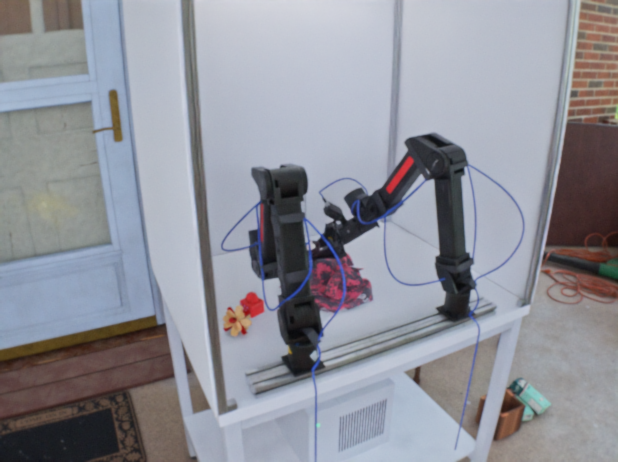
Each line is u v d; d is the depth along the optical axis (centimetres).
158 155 94.7
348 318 120.0
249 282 136.7
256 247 110.2
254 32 134.4
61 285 211.1
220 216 148.9
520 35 112.5
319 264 141.2
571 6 96.1
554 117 106.3
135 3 95.9
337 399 136.9
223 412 89.4
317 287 133.5
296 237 93.6
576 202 332.8
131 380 208.1
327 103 152.5
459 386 208.9
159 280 130.9
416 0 144.3
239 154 144.9
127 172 208.8
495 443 176.9
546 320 254.9
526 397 190.7
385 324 117.4
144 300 232.6
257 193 152.0
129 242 219.6
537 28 107.6
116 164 205.4
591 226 336.6
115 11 184.3
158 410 194.8
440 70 141.0
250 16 132.3
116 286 224.0
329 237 138.7
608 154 321.2
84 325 221.9
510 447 174.4
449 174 105.2
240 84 137.8
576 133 319.5
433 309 123.4
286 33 138.7
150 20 81.7
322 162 159.0
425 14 142.0
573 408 191.4
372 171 169.4
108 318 226.6
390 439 153.4
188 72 65.8
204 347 84.1
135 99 116.3
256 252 110.9
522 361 223.2
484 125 129.4
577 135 319.8
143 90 101.1
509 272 129.9
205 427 158.1
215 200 146.3
